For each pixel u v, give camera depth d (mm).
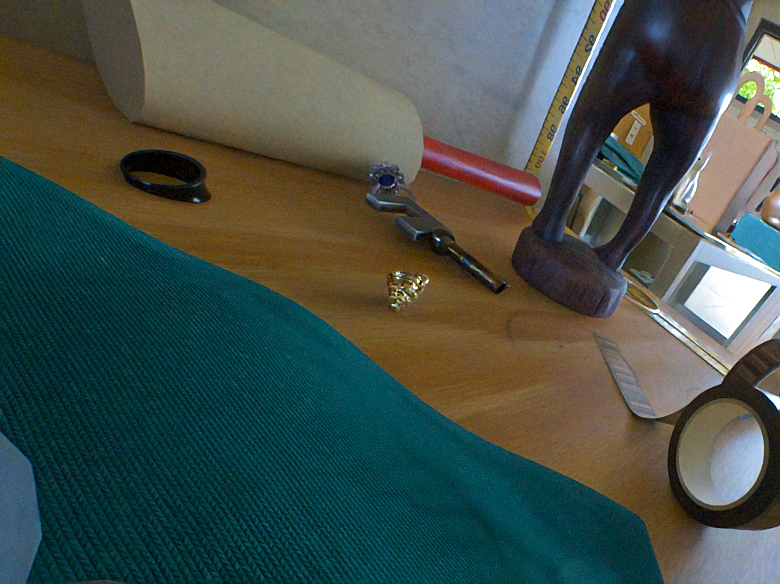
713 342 327
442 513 61
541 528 77
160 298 63
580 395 149
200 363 57
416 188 236
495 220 271
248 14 172
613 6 294
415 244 176
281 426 56
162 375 53
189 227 109
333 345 78
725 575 113
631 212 222
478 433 106
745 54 3179
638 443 144
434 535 57
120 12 118
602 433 137
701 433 134
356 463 58
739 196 1151
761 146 1059
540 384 140
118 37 122
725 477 158
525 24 258
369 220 170
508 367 138
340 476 55
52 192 69
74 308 55
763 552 132
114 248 68
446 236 172
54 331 51
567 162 188
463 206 257
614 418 149
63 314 53
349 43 202
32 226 63
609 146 653
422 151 200
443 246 172
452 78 248
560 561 73
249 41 137
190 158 119
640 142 3228
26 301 52
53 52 142
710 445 138
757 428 222
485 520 67
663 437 157
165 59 121
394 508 56
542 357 156
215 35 129
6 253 57
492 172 256
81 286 58
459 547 58
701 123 184
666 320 300
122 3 116
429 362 118
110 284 61
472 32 239
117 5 117
